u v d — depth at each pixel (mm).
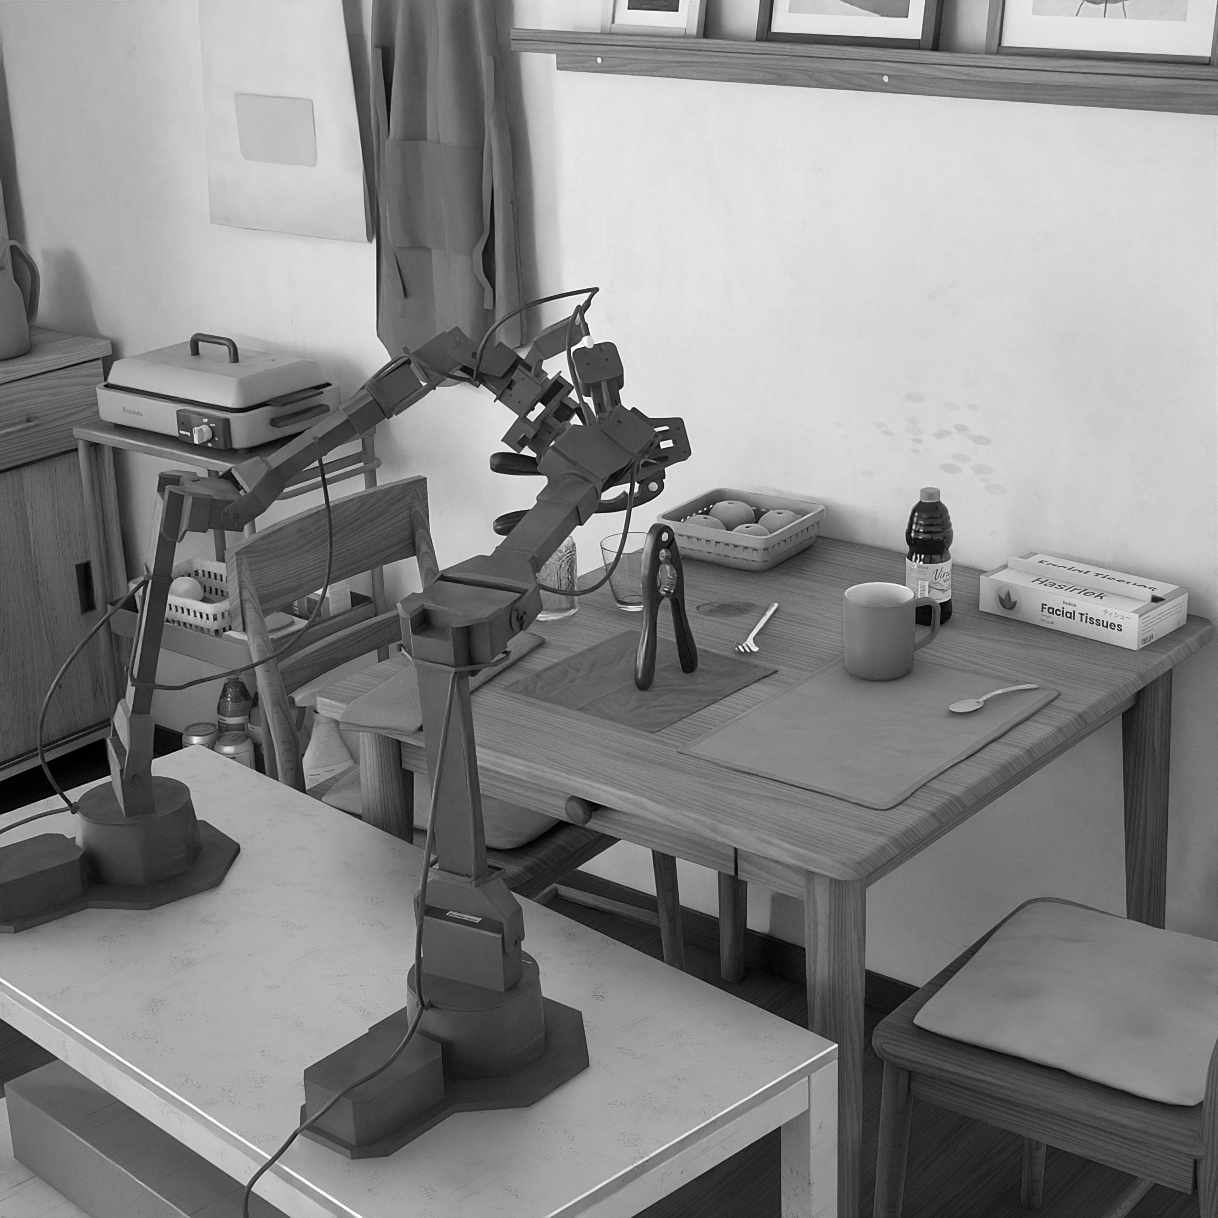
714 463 3179
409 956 2306
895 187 2860
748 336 3076
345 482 3685
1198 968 2445
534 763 2404
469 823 2020
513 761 2420
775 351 3054
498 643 1961
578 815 2422
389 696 2564
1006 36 2636
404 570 3656
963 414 2894
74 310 4010
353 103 3359
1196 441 2697
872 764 2369
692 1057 2107
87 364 3889
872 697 2537
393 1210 1898
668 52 2893
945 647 2677
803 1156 2140
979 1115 2356
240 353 3548
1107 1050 2297
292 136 3453
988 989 2414
